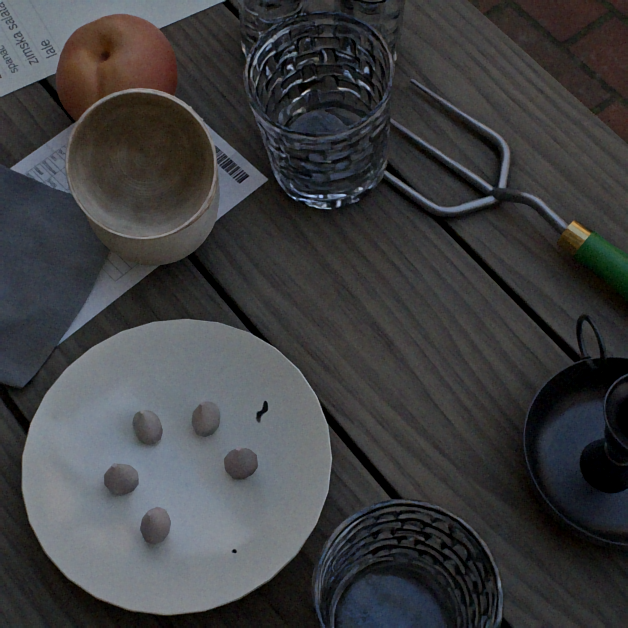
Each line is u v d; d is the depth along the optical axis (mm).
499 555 606
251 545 592
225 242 696
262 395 627
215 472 622
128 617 589
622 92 1779
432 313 675
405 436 638
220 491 617
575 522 611
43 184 710
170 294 679
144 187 652
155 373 634
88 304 675
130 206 642
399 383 653
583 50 1819
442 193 715
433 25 780
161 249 632
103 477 620
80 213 703
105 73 669
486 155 729
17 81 752
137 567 586
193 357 633
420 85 747
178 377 637
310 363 658
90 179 630
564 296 681
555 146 733
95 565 575
